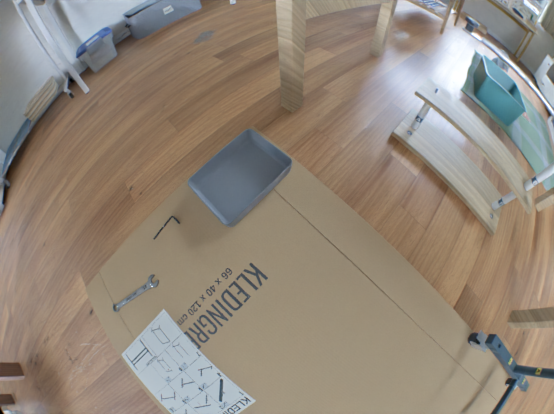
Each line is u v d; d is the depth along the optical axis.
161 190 0.496
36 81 0.626
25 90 0.571
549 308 0.161
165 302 0.390
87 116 0.671
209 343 0.358
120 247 0.437
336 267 0.410
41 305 0.354
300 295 0.393
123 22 0.938
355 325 0.363
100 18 0.756
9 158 0.538
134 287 0.400
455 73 0.693
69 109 0.741
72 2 0.458
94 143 0.591
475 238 0.410
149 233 0.450
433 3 0.864
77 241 0.448
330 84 0.615
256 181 0.483
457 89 0.639
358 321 0.366
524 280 0.333
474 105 0.605
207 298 0.395
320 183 0.480
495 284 0.353
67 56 0.748
